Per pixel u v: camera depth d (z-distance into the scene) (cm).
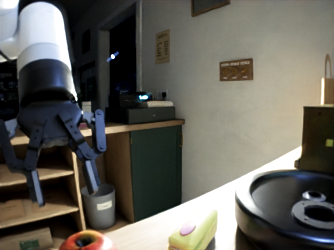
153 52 197.9
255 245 26.0
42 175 116.9
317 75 91.5
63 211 124.6
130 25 443.6
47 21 26.5
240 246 26.9
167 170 171.6
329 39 83.8
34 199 19.5
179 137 174.9
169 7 173.1
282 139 110.5
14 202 125.1
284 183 36.2
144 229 32.1
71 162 130.6
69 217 166.6
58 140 23.7
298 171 40.1
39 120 22.2
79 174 177.7
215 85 144.8
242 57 125.2
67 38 470.7
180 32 166.1
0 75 411.0
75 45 413.3
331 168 42.8
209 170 156.8
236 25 125.1
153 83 202.6
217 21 136.2
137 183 154.3
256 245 25.3
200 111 158.6
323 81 66.8
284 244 21.3
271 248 22.8
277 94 110.3
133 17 387.3
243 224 27.9
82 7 326.4
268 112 115.9
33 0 271.7
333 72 85.0
